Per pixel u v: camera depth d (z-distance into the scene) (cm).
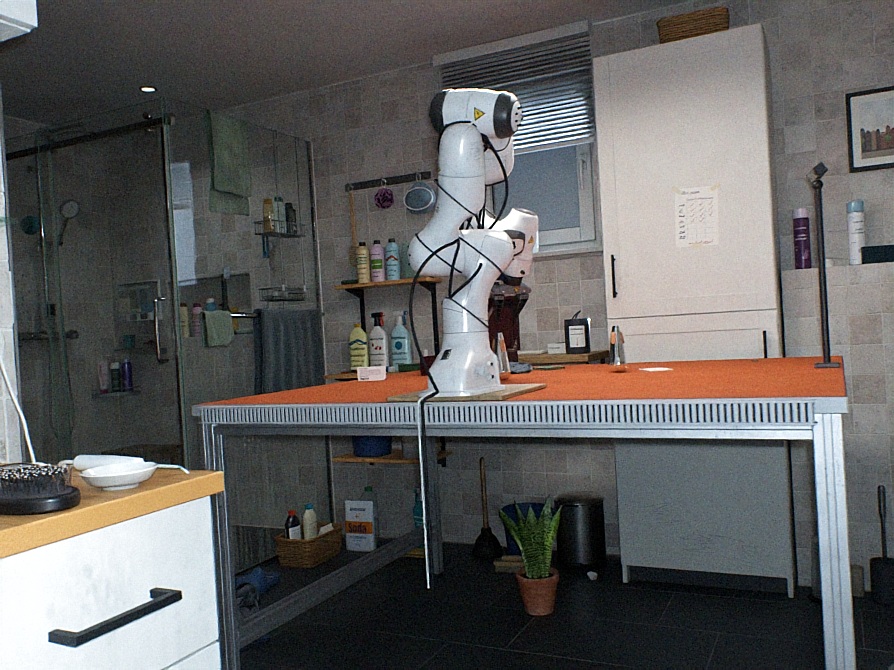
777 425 145.8
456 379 176.5
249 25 311.2
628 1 309.8
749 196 272.5
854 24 288.0
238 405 201.3
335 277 393.3
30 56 329.9
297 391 236.9
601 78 293.7
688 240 282.1
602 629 255.1
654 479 290.7
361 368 268.6
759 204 270.9
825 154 293.8
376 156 380.2
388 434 182.6
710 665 224.3
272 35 322.8
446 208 179.8
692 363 258.4
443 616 275.1
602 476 336.3
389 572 329.3
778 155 301.0
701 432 150.9
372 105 380.1
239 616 271.4
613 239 293.9
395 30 325.3
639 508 293.6
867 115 285.6
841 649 142.4
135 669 86.1
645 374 221.3
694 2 312.5
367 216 383.7
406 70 371.1
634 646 240.4
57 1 279.7
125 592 85.4
